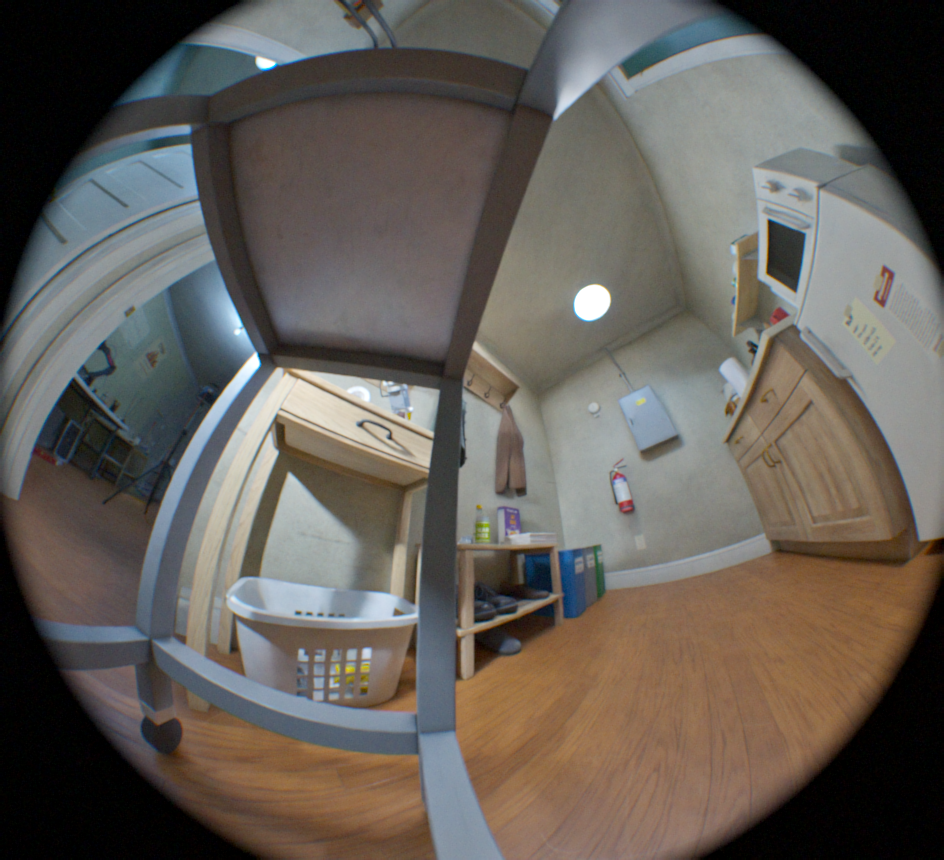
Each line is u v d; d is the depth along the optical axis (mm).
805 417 259
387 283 249
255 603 277
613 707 182
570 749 108
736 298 637
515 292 1728
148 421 1142
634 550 1268
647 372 1738
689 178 445
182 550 103
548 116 71
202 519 300
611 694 225
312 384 464
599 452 1858
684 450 1270
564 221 1165
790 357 268
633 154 604
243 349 1900
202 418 2646
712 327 1239
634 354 1909
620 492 1446
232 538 352
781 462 426
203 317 1330
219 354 1854
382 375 350
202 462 159
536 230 1252
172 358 1389
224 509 225
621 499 1418
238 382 231
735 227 425
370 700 219
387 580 654
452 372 351
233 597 177
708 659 185
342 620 272
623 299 1664
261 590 314
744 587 396
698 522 1001
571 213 1104
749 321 696
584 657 426
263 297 222
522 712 229
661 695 159
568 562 991
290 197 122
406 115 79
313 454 598
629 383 1859
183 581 182
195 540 261
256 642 154
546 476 1978
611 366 2089
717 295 945
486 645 591
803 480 289
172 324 1148
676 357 1531
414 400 1167
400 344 340
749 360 915
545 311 1877
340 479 708
